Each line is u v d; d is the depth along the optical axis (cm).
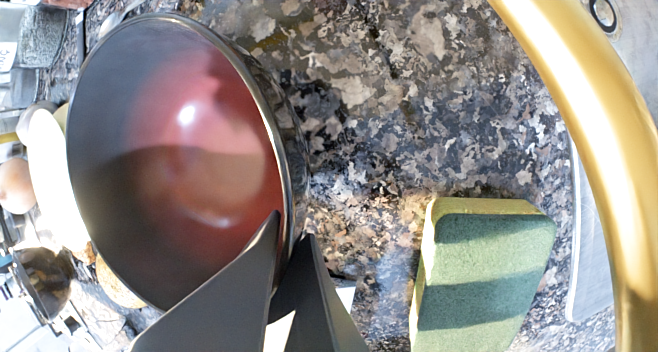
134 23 6.1
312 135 13.8
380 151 13.4
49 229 25.0
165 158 13.5
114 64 8.0
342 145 13.7
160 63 9.8
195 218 14.0
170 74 10.7
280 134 6.1
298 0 12.1
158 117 12.3
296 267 9.1
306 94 13.3
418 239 14.1
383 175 13.6
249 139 13.3
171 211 13.4
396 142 13.1
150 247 11.6
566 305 13.2
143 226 11.9
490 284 10.6
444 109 12.2
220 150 13.9
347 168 13.9
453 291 11.1
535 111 11.1
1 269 40.8
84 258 20.8
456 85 11.8
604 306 12.1
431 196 13.4
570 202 11.7
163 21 6.0
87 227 9.0
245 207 14.1
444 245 10.6
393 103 12.6
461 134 12.3
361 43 12.2
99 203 10.0
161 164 13.4
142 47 8.1
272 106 6.1
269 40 13.0
